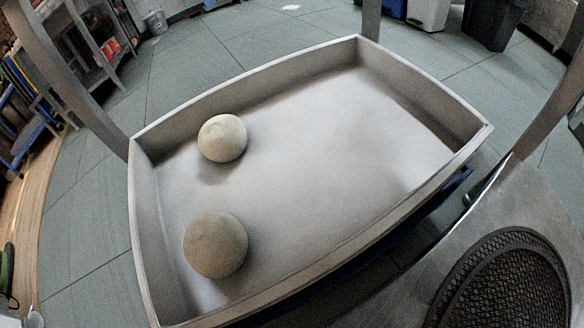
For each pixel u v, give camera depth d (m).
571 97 0.124
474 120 0.269
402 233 0.326
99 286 0.440
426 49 0.914
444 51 0.902
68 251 0.514
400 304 0.201
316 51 0.409
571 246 0.151
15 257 0.480
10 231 0.613
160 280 0.216
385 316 0.196
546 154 0.487
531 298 0.143
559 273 0.138
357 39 0.425
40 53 0.132
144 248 0.222
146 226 0.253
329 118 0.377
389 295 0.209
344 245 0.195
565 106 0.141
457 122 0.305
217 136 0.313
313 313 0.395
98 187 0.675
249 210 0.299
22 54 0.424
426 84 0.330
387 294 0.210
